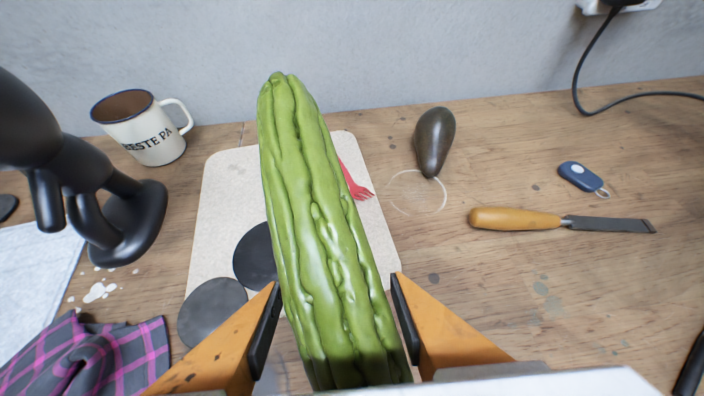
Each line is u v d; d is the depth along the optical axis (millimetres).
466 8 389
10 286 300
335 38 398
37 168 242
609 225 325
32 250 327
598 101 492
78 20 339
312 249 81
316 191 90
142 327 264
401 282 91
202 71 412
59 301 289
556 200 359
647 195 361
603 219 330
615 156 406
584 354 251
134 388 238
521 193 367
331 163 103
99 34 354
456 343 63
